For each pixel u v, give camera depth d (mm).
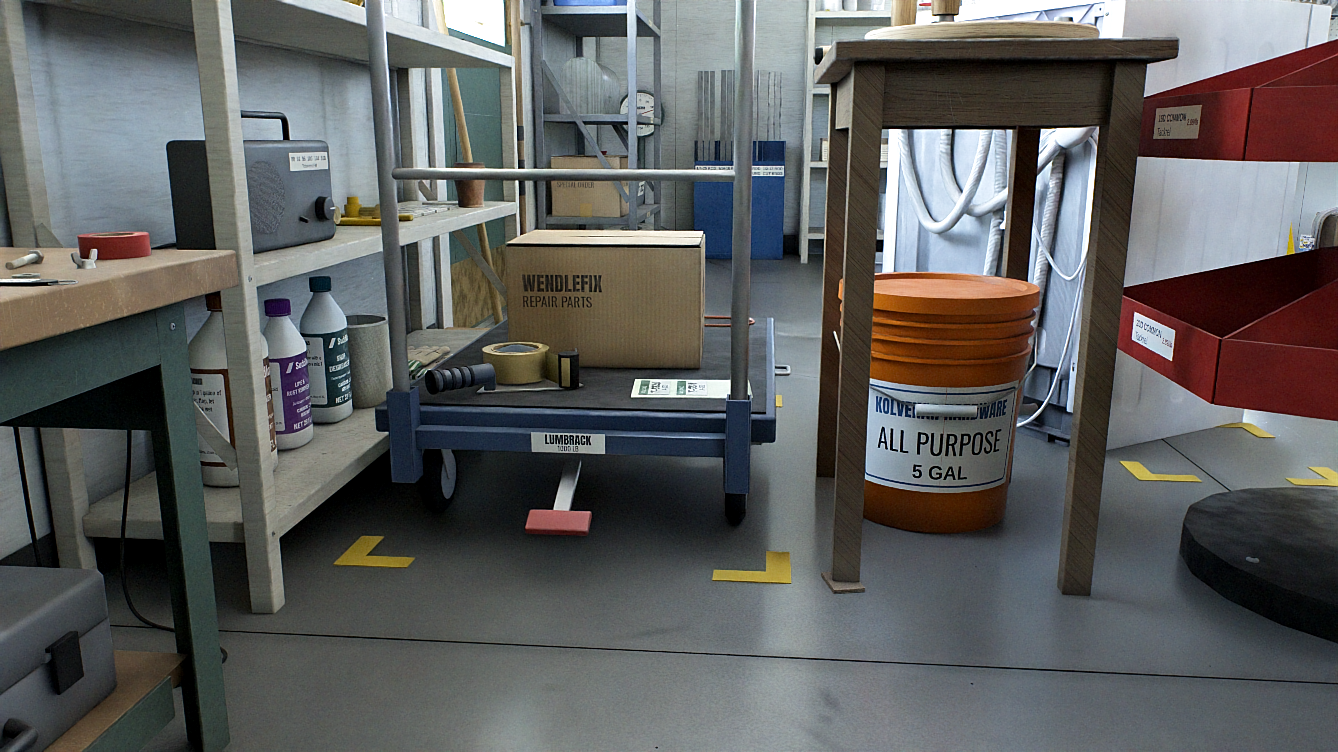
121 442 1480
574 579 1433
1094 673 1183
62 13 1336
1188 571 1465
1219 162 2029
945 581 1430
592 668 1192
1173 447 2057
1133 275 1969
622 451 1501
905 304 1516
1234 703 1121
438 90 2803
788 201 5510
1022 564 1488
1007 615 1328
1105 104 1247
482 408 1542
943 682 1163
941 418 1550
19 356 736
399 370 1496
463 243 2612
